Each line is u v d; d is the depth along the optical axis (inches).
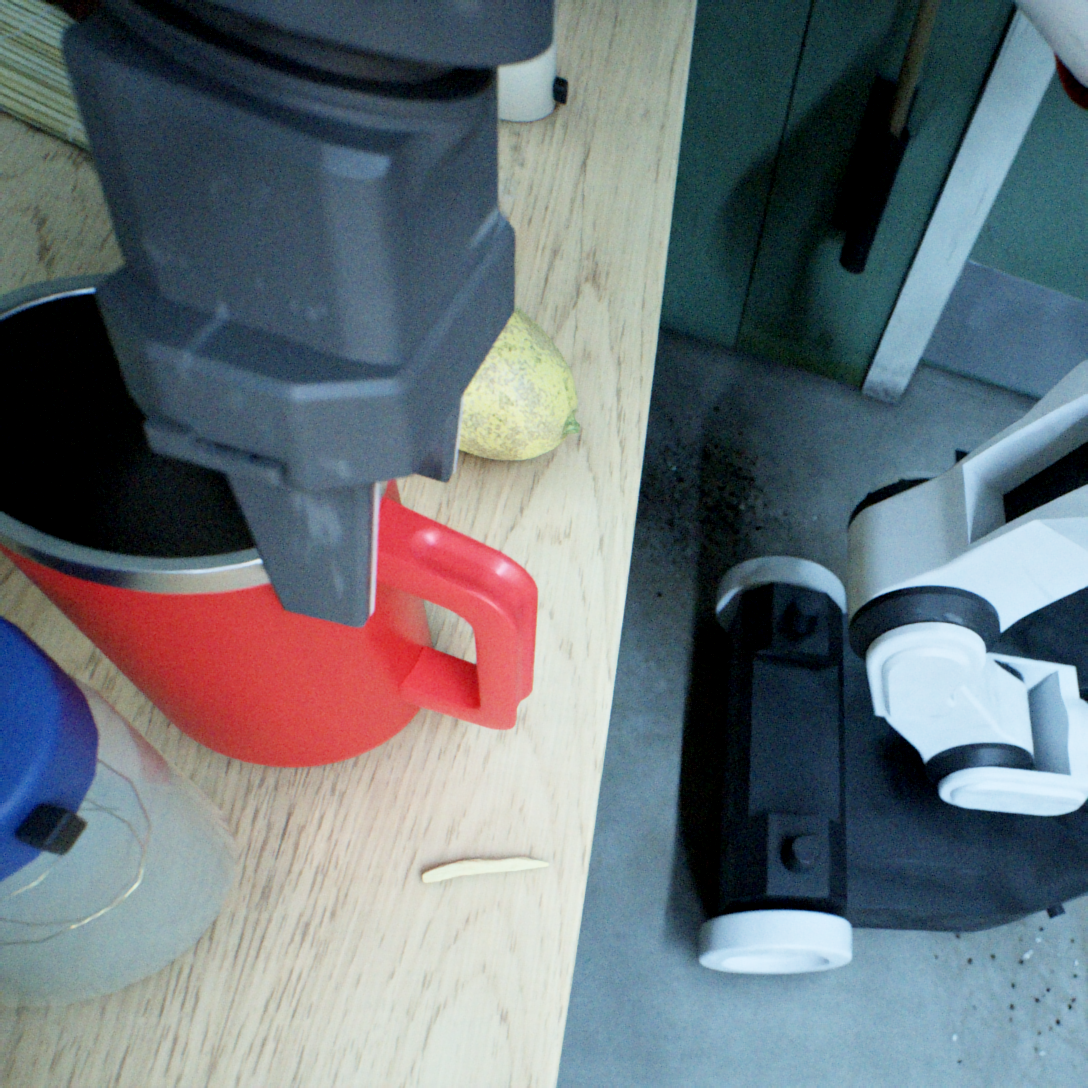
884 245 55.99
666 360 60.64
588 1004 43.14
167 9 6.07
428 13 5.88
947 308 64.94
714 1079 43.86
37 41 17.00
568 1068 41.78
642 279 20.54
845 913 44.27
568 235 20.24
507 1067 13.42
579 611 16.75
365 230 6.54
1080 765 42.99
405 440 7.65
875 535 30.05
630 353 19.59
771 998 46.38
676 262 57.09
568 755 15.59
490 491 17.06
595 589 17.05
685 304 59.88
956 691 35.88
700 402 60.31
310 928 13.23
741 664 45.50
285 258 6.62
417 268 7.29
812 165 51.54
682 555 55.06
